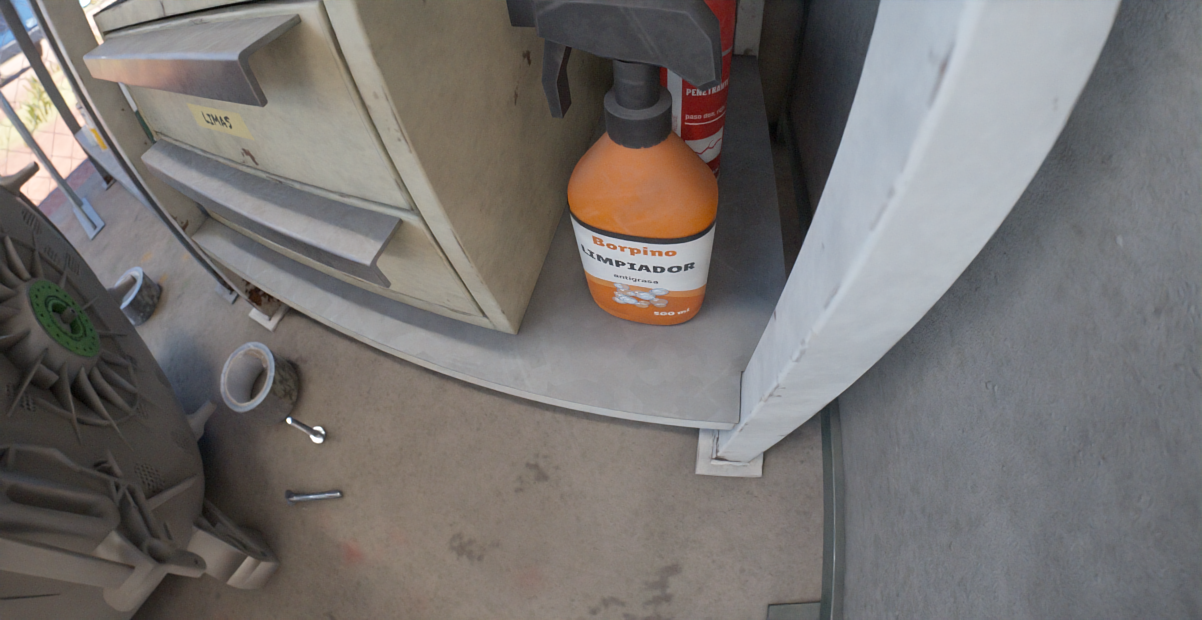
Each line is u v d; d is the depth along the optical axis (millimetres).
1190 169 56
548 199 337
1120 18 88
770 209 373
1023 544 62
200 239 307
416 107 165
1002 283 145
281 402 308
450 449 328
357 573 181
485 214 230
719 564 236
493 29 230
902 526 145
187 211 306
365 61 138
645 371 252
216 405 258
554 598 205
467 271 221
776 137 766
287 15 129
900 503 159
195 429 214
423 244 212
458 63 197
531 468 321
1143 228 72
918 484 152
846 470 247
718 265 325
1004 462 99
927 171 75
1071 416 76
